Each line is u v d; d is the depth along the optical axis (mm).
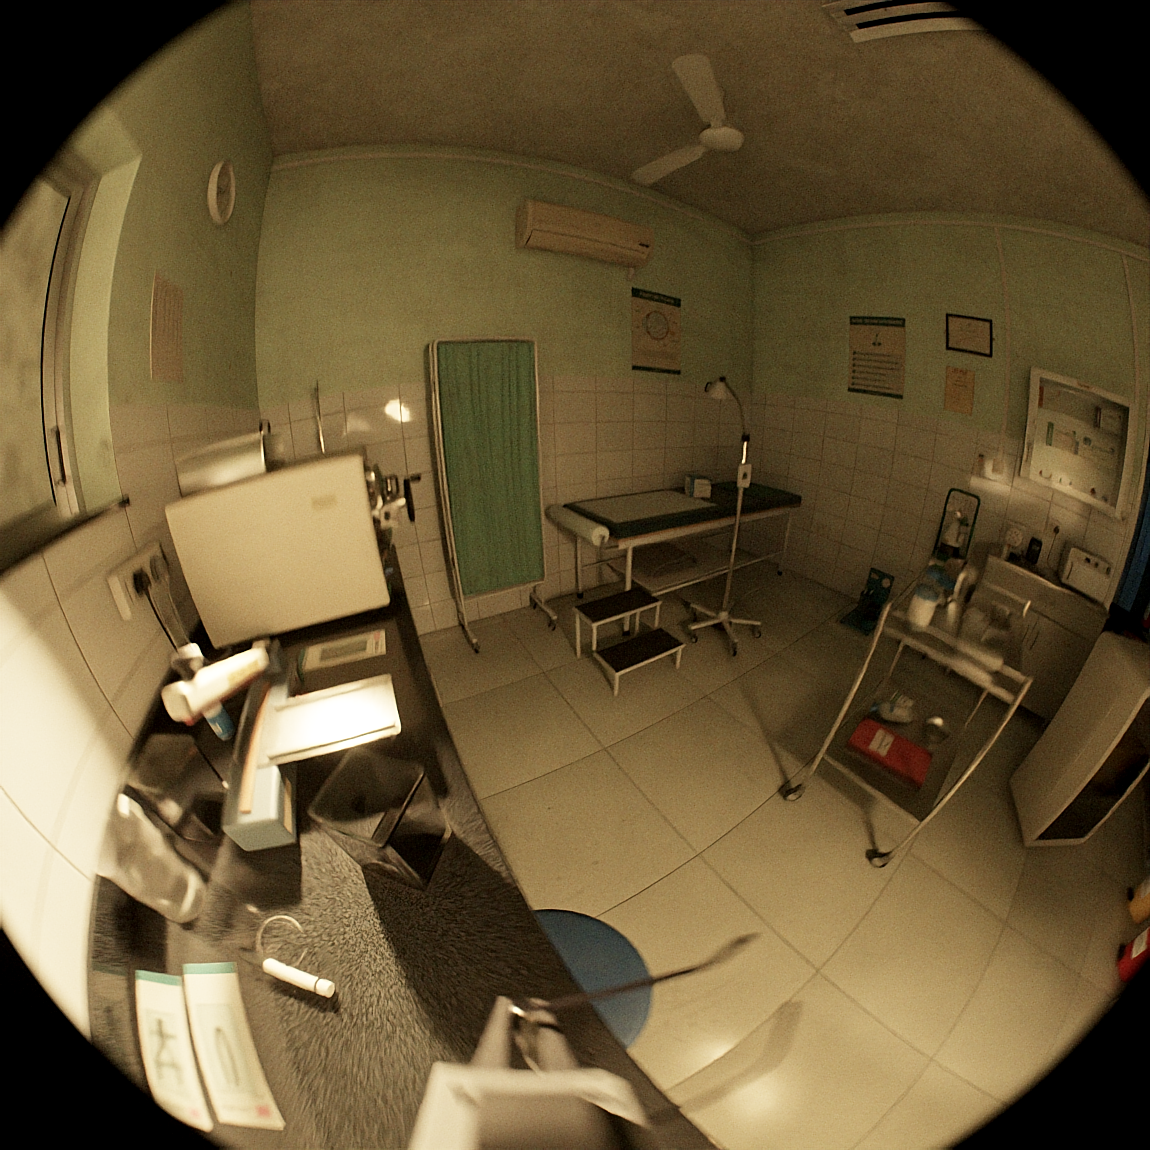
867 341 1927
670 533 2163
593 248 1737
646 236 1778
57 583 192
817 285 2063
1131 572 1279
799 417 2655
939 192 795
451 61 494
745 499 2553
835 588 2747
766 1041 415
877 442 2142
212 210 424
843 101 499
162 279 353
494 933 273
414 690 622
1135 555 1202
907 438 1929
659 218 1934
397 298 1496
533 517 2098
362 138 865
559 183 1550
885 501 2208
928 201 938
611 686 1882
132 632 387
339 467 689
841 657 1972
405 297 1514
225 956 146
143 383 411
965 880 629
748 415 3050
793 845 1015
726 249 2278
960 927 481
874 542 2360
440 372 1562
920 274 1358
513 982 224
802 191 1436
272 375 1325
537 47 485
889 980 450
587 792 1316
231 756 417
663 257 2088
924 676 1703
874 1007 389
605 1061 147
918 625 738
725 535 3449
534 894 935
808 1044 363
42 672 134
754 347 2790
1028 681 460
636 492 2741
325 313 1340
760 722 1593
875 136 640
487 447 1821
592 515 2159
